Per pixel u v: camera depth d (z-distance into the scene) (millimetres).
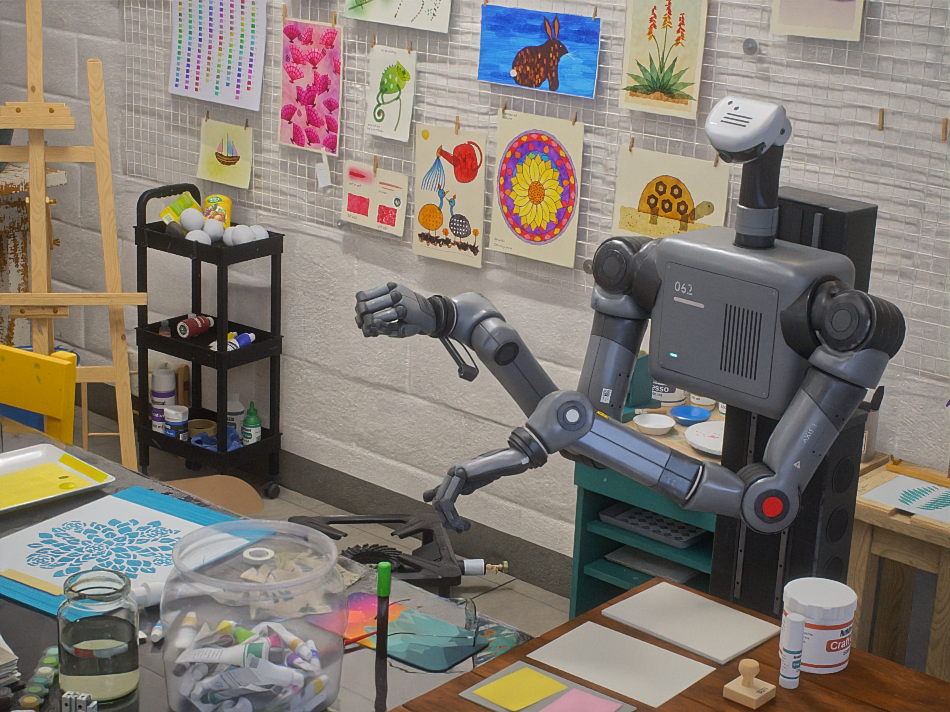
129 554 2669
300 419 4928
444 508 2420
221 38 4789
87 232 5408
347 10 4439
